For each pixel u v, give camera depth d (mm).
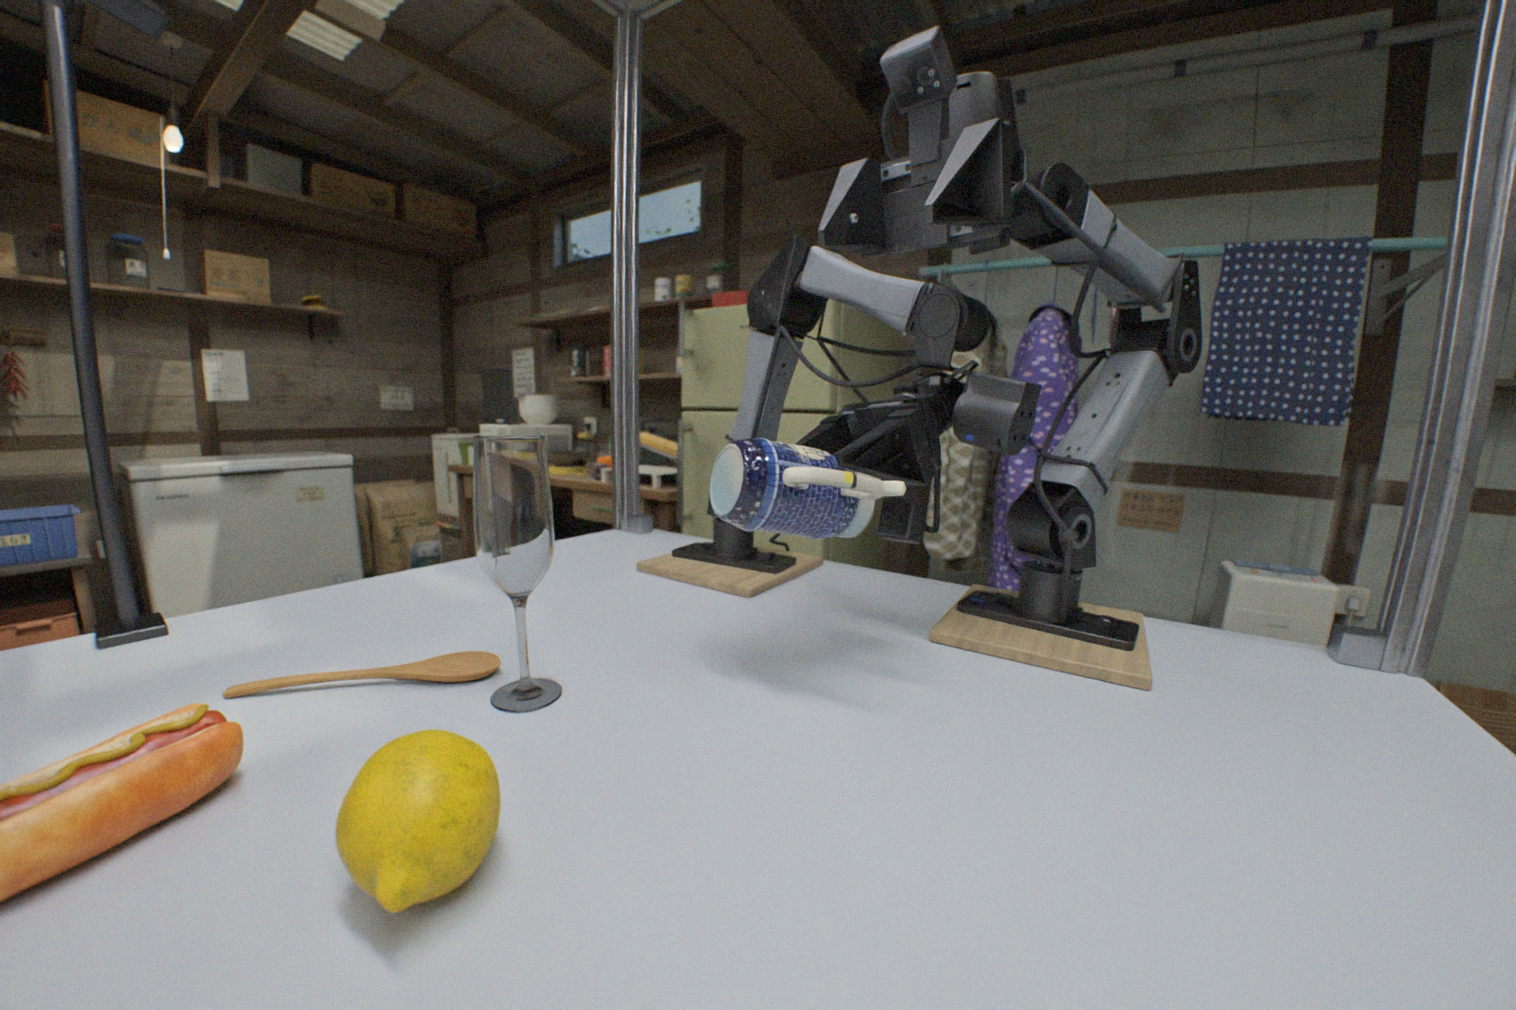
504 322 3246
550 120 2508
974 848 291
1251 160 1370
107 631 470
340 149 2716
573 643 553
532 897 250
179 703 384
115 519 471
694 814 315
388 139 2745
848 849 291
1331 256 1059
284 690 421
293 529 2448
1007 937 234
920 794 338
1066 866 276
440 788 235
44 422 1975
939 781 351
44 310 1926
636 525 1077
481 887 253
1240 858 273
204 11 1725
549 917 239
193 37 1739
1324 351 1096
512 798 320
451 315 3542
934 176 398
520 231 3059
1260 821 300
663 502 1930
